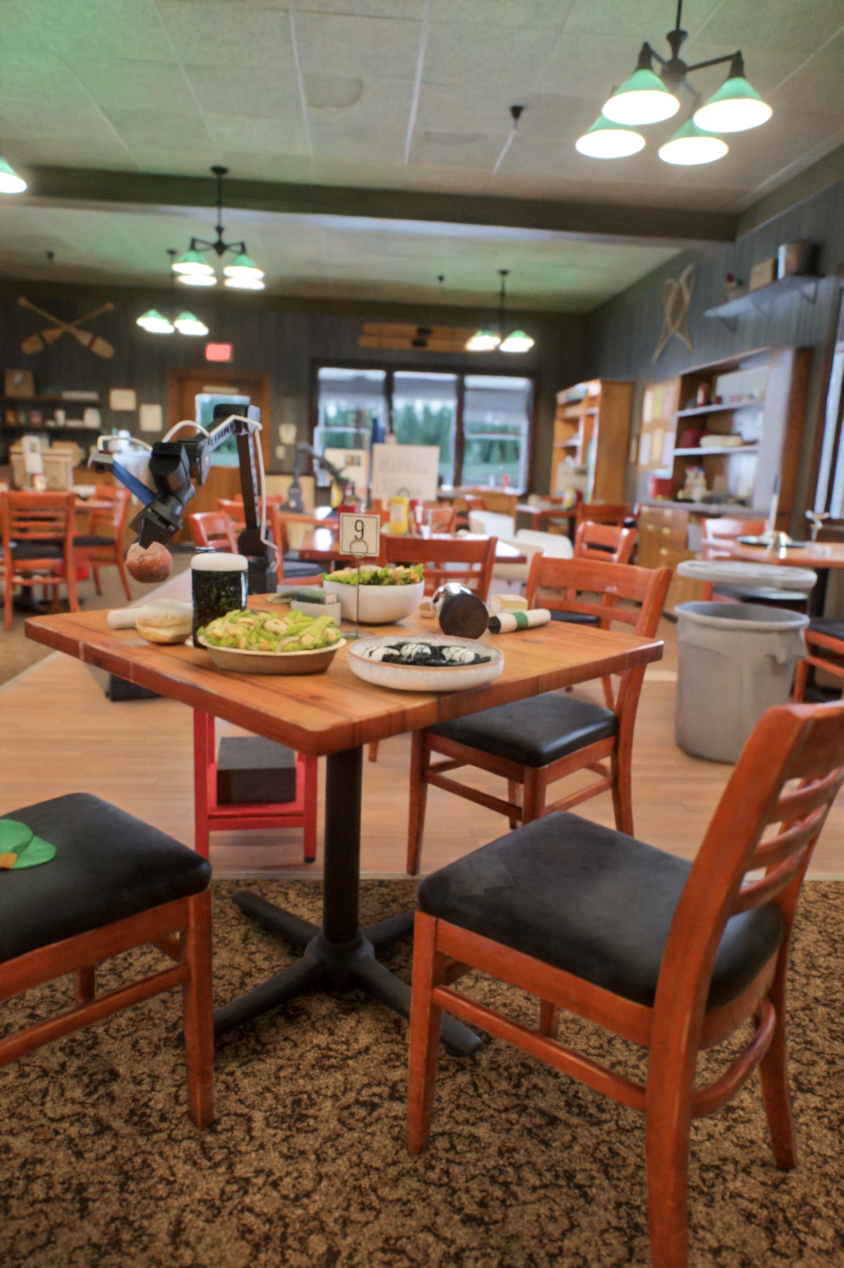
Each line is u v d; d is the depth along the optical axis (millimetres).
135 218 7063
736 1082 1084
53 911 1117
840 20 3613
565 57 4034
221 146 5363
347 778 1656
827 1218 1232
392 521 3500
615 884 1230
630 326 8713
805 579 2979
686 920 960
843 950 1945
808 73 4090
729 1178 1295
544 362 10433
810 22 3638
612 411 8592
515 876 1240
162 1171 1265
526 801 1887
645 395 8169
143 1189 1233
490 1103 1429
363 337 10199
